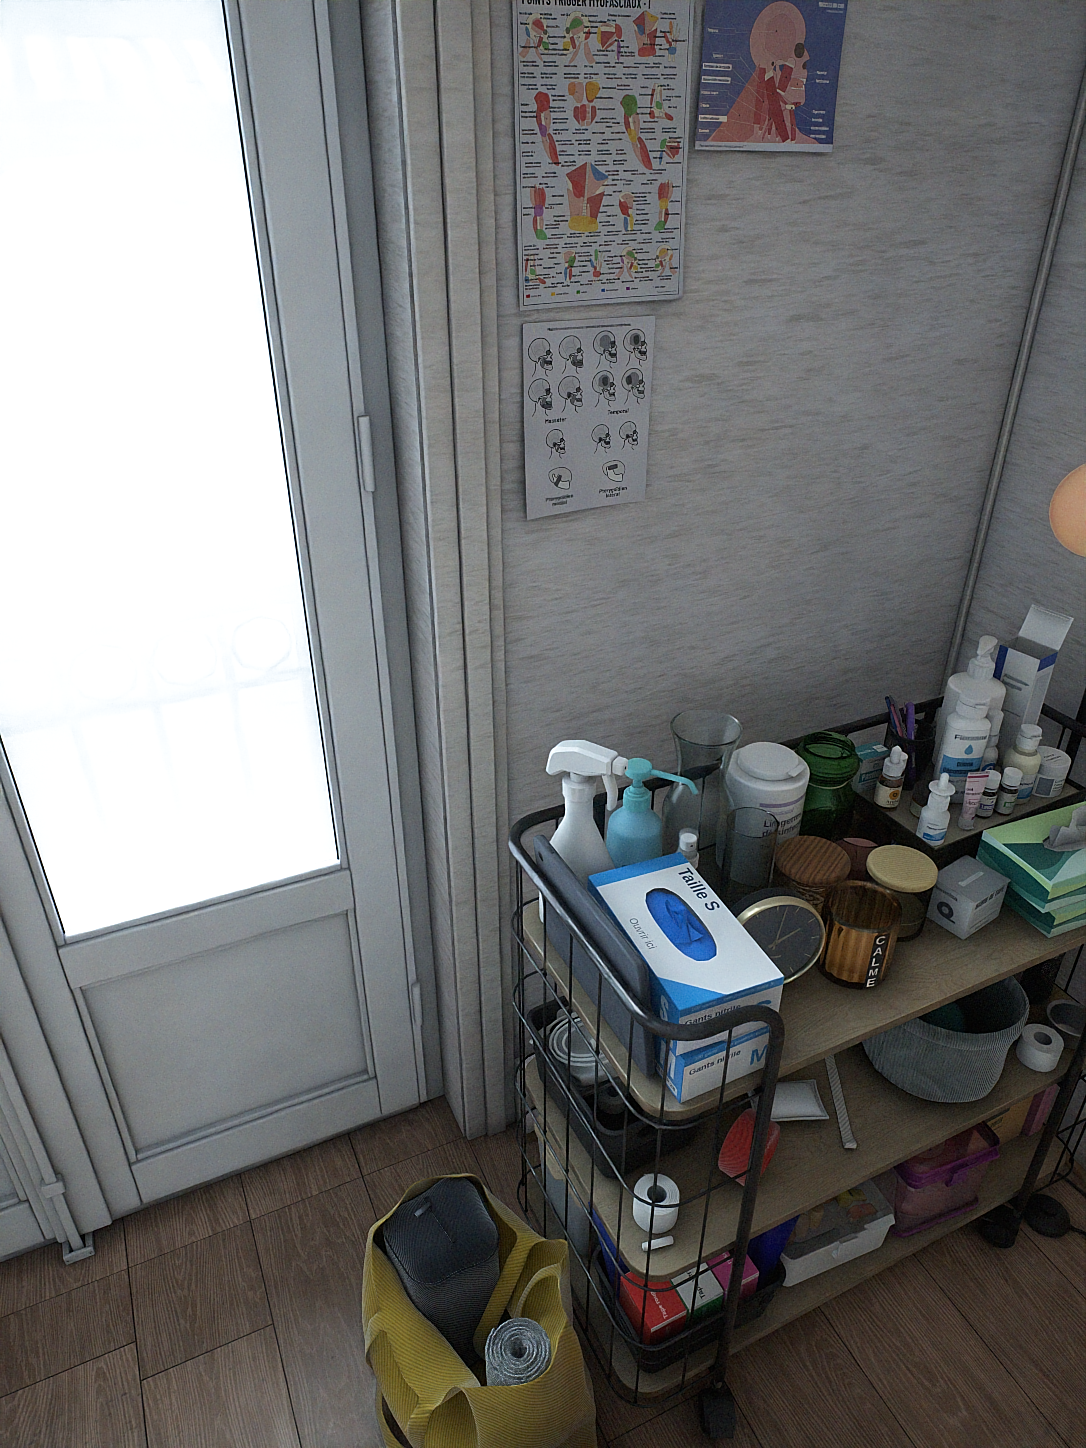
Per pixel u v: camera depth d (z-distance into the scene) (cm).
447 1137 179.8
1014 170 133.3
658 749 155.3
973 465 155.6
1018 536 157.0
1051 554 152.2
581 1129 131.1
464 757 138.5
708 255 120.3
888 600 161.6
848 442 142.9
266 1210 167.6
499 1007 164.7
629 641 142.9
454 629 128.3
